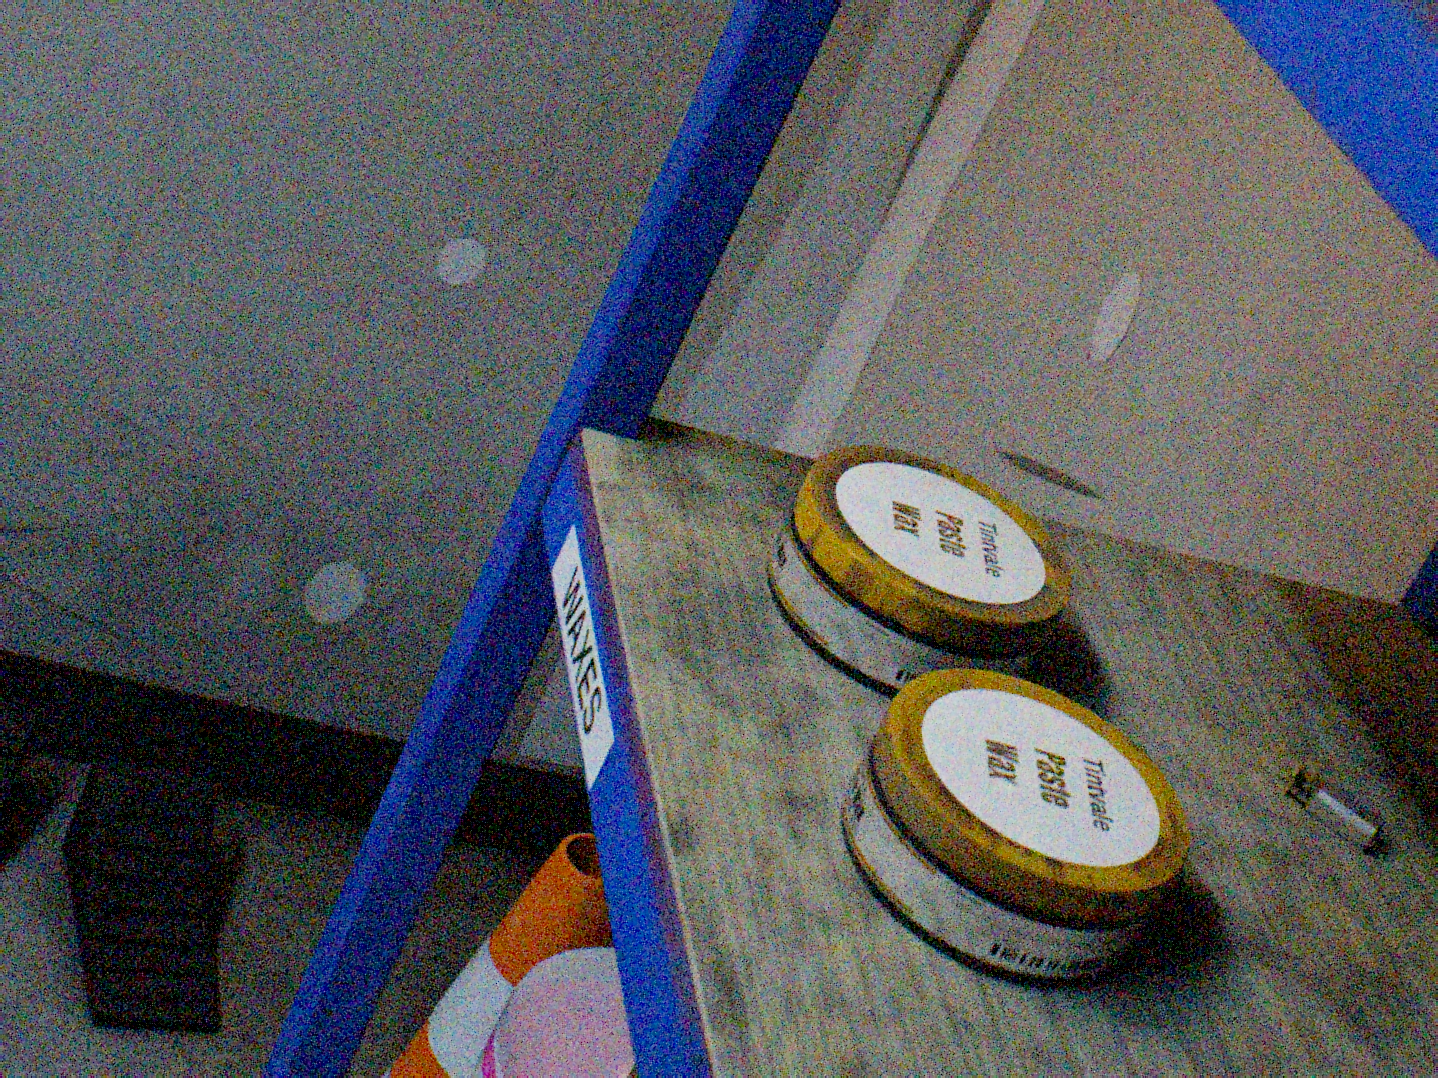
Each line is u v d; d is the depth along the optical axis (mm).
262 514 1921
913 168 1940
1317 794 921
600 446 945
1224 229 1471
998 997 737
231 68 1761
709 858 739
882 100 1914
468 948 1985
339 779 2044
